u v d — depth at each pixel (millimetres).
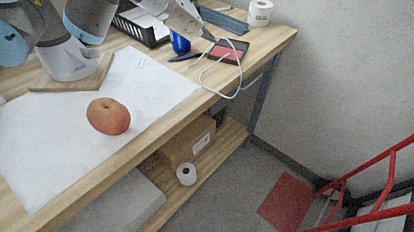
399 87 626
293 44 764
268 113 1130
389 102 673
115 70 513
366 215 548
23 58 306
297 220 1128
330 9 612
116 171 348
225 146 1168
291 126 1074
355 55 649
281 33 663
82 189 321
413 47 543
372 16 557
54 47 406
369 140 817
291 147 1195
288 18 713
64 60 426
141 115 421
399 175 832
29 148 364
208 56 549
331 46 679
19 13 282
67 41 419
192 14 363
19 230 282
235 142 1187
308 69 791
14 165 343
